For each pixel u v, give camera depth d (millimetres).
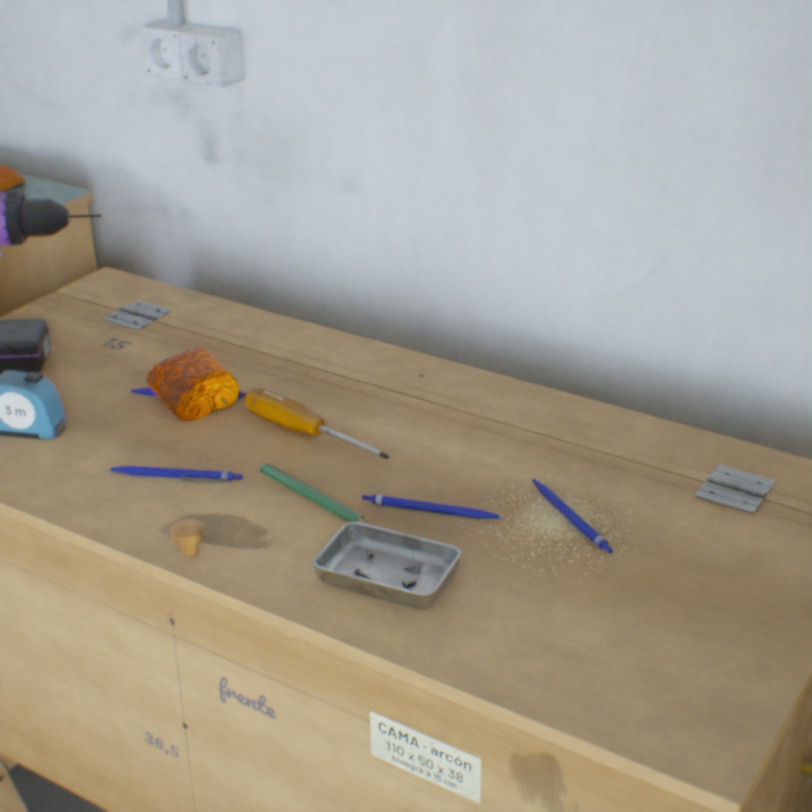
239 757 1288
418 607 1164
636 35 1449
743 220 1472
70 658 1380
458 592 1189
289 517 1297
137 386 1539
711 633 1134
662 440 1418
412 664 1104
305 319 1896
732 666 1096
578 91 1514
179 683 1291
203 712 1289
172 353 1612
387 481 1353
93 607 1316
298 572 1218
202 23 1770
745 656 1107
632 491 1330
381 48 1634
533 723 1044
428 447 1410
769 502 1310
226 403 1479
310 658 1164
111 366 1584
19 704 1480
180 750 1340
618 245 1570
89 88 1936
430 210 1697
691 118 1455
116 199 2003
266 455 1400
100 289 1783
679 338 1578
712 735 1026
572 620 1152
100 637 1332
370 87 1667
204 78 1746
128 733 1380
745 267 1494
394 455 1397
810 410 1525
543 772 1063
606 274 1596
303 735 1217
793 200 1431
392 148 1688
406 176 1695
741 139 1434
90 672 1371
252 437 1434
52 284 1885
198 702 1287
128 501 1326
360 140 1710
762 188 1444
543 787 1071
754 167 1439
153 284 1796
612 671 1093
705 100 1437
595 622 1149
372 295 1809
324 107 1719
